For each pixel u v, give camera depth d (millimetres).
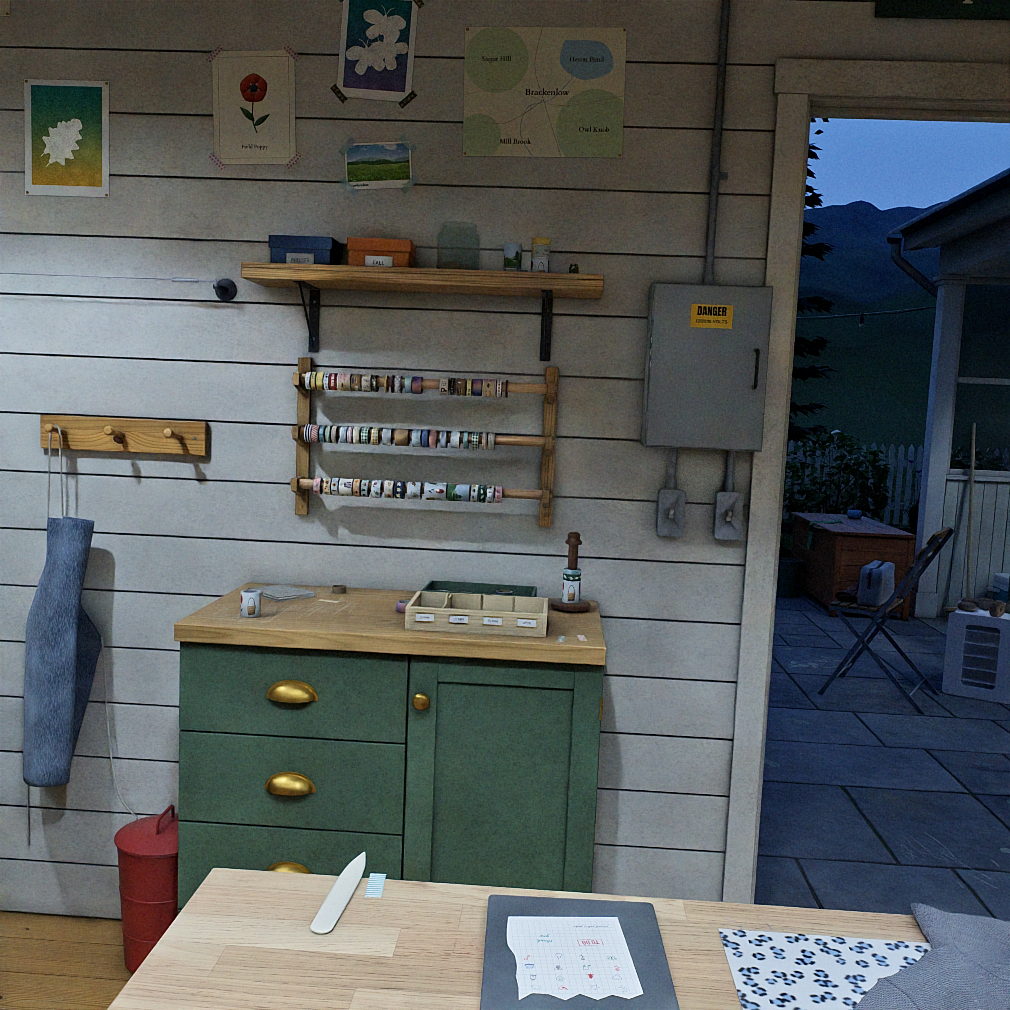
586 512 2285
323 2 2201
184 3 2219
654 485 2270
